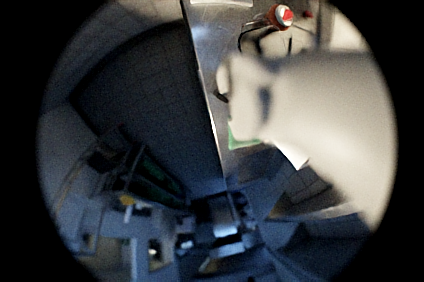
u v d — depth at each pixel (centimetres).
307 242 30.0
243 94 5.2
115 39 24.3
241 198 384.5
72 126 42.5
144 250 82.9
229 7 9.2
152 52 56.8
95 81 46.9
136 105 87.4
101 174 72.5
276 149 57.0
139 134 114.1
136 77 67.4
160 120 110.7
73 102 40.1
